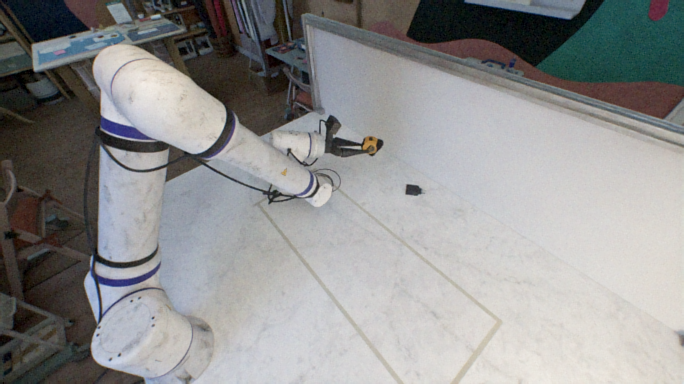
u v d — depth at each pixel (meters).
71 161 2.734
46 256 1.954
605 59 1.319
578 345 0.790
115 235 0.636
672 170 0.633
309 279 0.978
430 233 1.084
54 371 1.441
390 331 0.845
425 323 0.855
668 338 0.788
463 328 0.839
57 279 1.821
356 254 1.037
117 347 0.599
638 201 0.713
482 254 1.008
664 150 0.627
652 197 0.686
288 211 1.203
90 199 2.338
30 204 1.606
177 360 0.710
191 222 1.190
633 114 0.628
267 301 0.931
